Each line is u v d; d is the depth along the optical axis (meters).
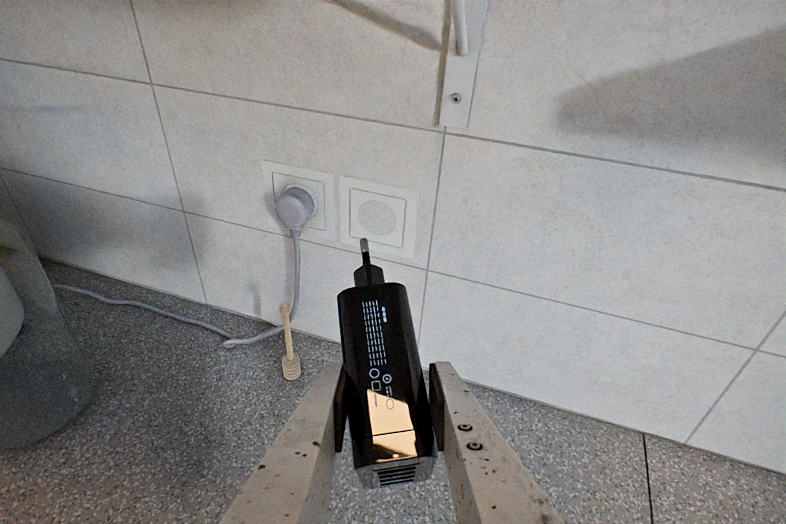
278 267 0.564
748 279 0.386
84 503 0.435
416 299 0.520
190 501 0.440
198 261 0.607
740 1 0.290
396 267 0.503
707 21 0.301
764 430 0.466
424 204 0.447
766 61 0.303
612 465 0.487
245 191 0.512
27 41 0.493
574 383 0.513
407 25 0.361
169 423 0.504
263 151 0.474
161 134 0.506
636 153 0.360
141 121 0.504
